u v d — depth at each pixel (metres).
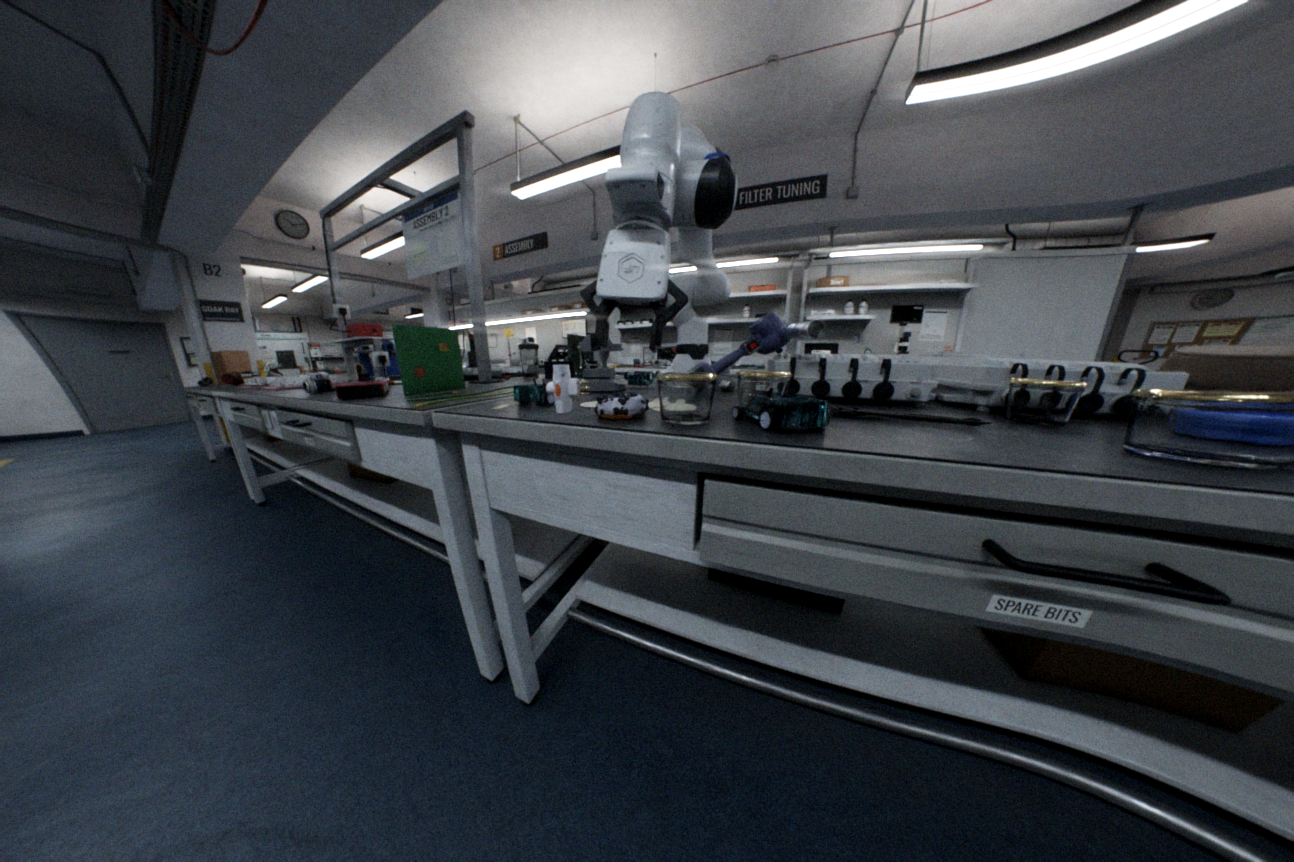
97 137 1.901
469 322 4.593
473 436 0.518
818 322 0.496
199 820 0.457
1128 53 1.492
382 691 0.734
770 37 1.567
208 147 1.287
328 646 0.848
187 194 1.616
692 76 1.884
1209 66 1.537
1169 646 0.200
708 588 0.920
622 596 0.893
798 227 2.768
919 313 2.313
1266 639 0.181
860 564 0.296
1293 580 0.171
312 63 0.969
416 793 0.529
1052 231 3.637
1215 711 0.456
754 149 2.662
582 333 4.005
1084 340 2.108
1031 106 1.819
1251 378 0.494
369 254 3.412
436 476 0.604
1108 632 0.215
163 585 1.011
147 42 1.105
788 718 0.688
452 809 0.511
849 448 0.268
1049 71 1.092
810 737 0.642
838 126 2.279
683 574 0.986
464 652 0.874
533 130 2.391
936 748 0.584
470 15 1.397
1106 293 1.980
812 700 0.600
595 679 0.805
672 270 2.997
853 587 0.304
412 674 0.791
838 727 0.656
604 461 0.418
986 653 0.632
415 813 0.497
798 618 0.793
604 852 0.464
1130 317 3.732
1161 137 1.632
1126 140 1.684
